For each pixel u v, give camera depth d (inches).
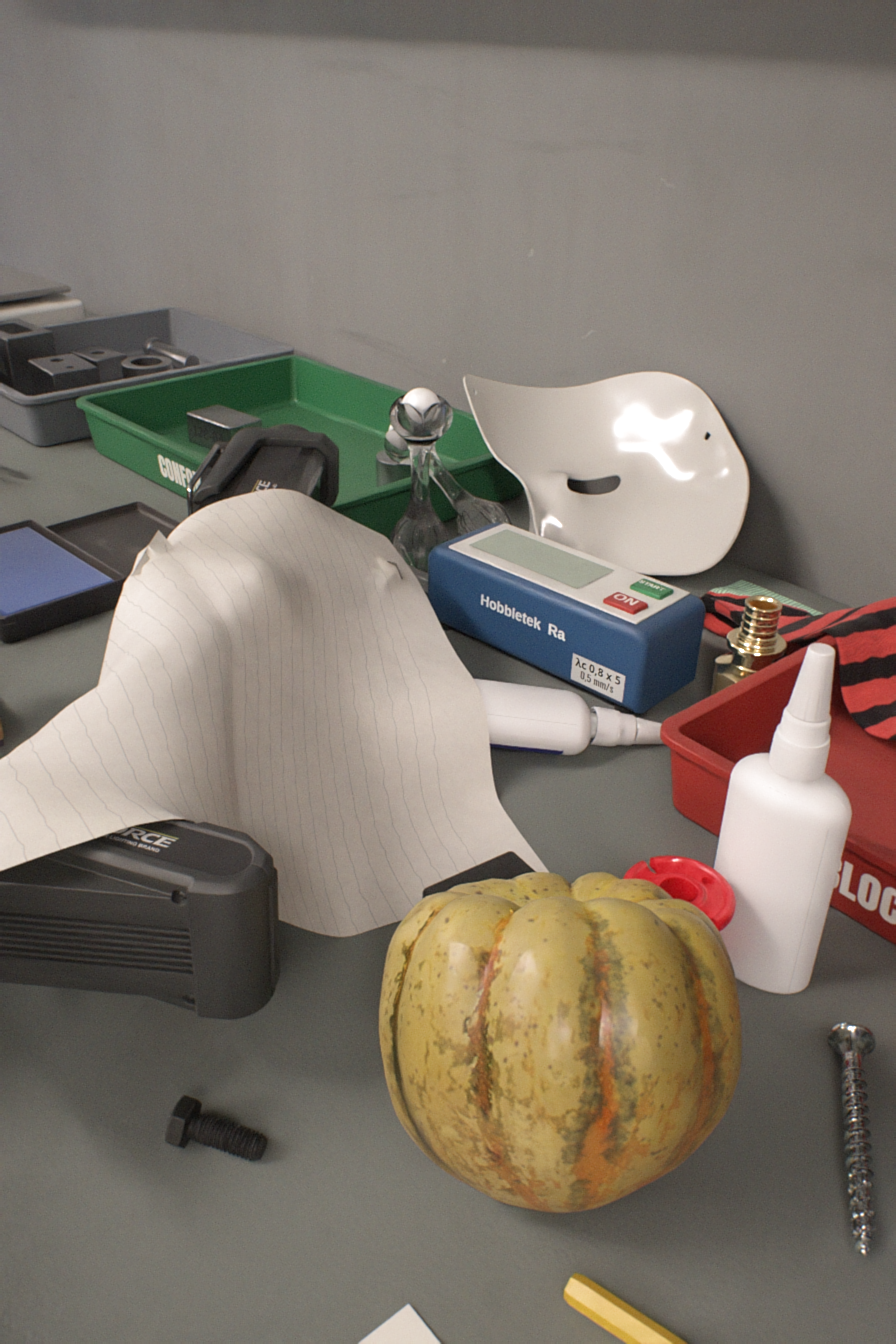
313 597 18.00
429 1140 11.00
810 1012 14.55
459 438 31.24
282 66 34.19
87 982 11.91
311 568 18.48
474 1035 10.43
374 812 17.30
